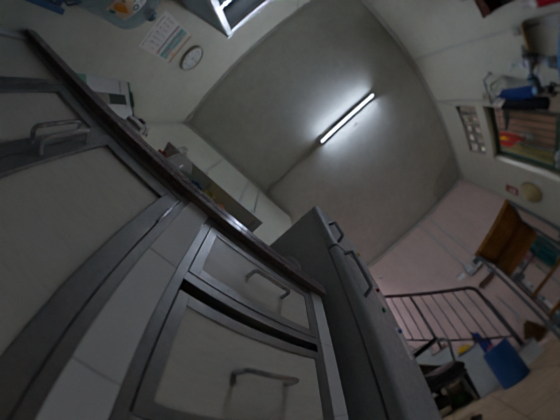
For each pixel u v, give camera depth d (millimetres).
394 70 2062
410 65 1977
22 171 104
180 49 1019
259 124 2539
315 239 1005
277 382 240
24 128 112
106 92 512
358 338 452
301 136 2638
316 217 1153
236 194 2118
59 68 200
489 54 708
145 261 231
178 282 259
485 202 2129
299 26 1810
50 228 127
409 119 2441
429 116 2375
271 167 2850
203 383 166
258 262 482
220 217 456
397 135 2589
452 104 1845
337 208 3204
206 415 131
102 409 63
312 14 1697
